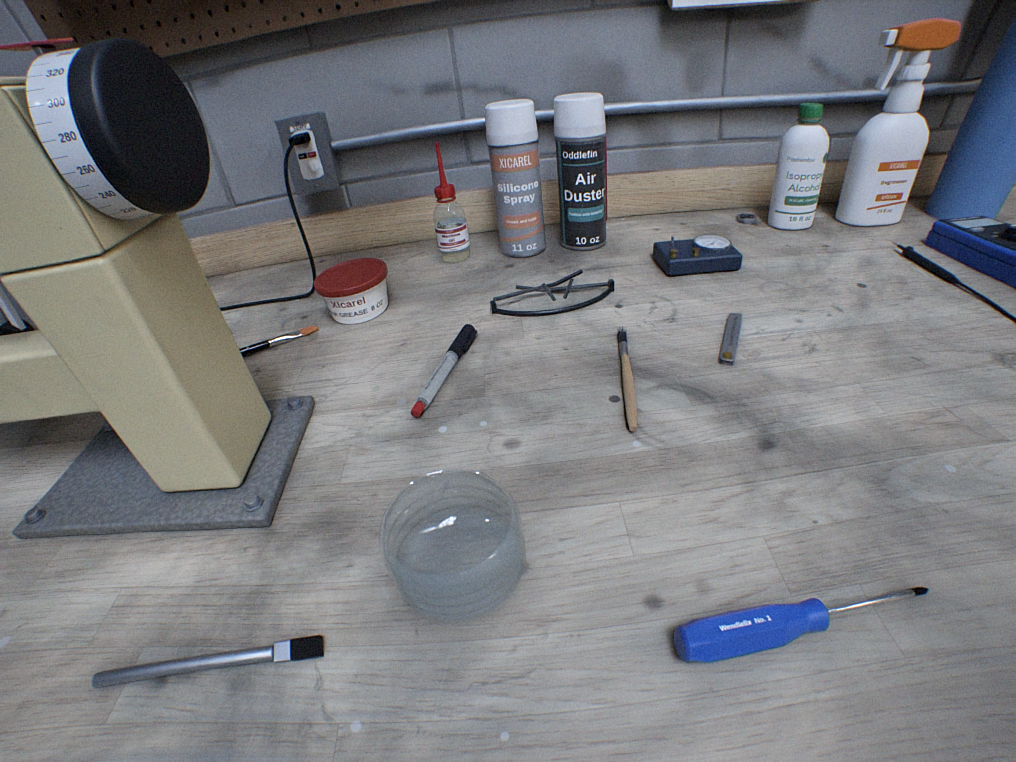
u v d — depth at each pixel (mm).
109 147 210
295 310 642
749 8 609
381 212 756
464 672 254
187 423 324
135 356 287
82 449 452
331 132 698
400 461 393
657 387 429
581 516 331
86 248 242
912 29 526
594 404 422
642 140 724
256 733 234
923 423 351
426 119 696
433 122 700
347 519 351
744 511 315
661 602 273
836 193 752
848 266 573
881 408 371
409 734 230
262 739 231
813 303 511
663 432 385
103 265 250
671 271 586
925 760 192
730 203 763
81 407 339
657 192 752
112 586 316
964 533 273
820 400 389
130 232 269
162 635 283
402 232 778
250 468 387
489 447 395
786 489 323
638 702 230
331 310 583
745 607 262
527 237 667
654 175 735
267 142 699
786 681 226
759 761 200
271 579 314
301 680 256
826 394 394
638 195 754
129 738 235
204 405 332
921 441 337
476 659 260
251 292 716
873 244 618
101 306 264
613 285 572
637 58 651
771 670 232
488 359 494
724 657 228
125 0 554
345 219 759
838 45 637
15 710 253
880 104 687
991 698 207
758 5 581
